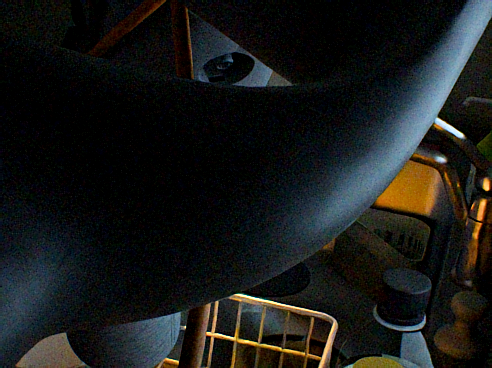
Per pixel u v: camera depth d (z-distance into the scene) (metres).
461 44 0.272
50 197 0.209
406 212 1.927
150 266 0.234
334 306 1.831
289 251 0.257
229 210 0.233
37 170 0.207
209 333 1.266
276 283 1.859
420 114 0.263
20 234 0.205
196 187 0.226
